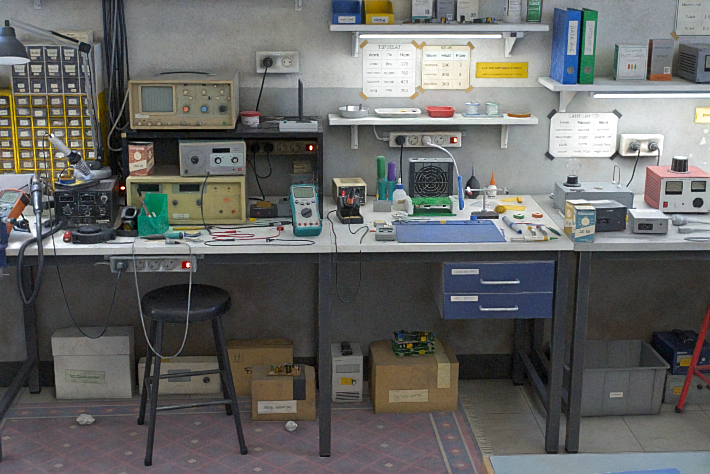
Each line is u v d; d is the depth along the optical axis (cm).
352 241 358.5
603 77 411.8
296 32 403.7
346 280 430.7
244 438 390.7
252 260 357.0
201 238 360.8
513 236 365.7
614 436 395.6
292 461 374.0
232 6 399.9
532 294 364.2
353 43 405.6
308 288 430.7
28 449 381.8
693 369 406.7
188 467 369.4
